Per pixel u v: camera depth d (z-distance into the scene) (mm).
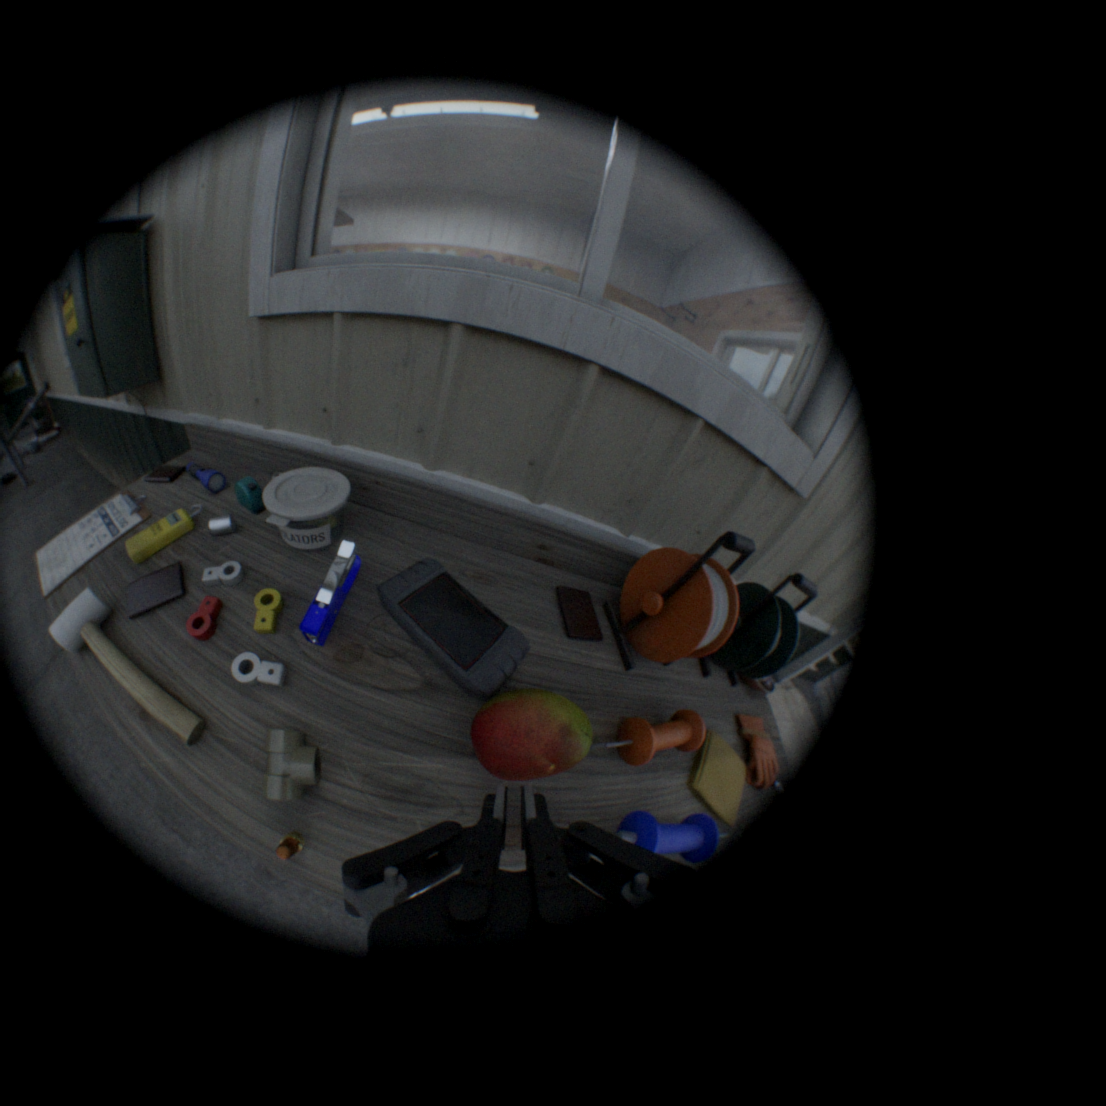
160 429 751
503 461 474
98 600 205
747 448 257
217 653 264
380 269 298
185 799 116
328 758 208
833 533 201
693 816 110
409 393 444
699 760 184
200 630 264
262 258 302
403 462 525
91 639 169
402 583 382
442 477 511
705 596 238
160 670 215
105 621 221
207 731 186
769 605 231
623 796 176
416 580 391
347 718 250
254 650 285
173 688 206
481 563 494
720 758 168
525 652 325
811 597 174
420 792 194
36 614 508
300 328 409
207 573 334
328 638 327
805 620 337
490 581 462
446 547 514
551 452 422
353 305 345
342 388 463
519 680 319
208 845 300
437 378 412
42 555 219
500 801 88
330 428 530
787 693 777
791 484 233
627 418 349
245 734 201
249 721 214
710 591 231
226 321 421
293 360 457
